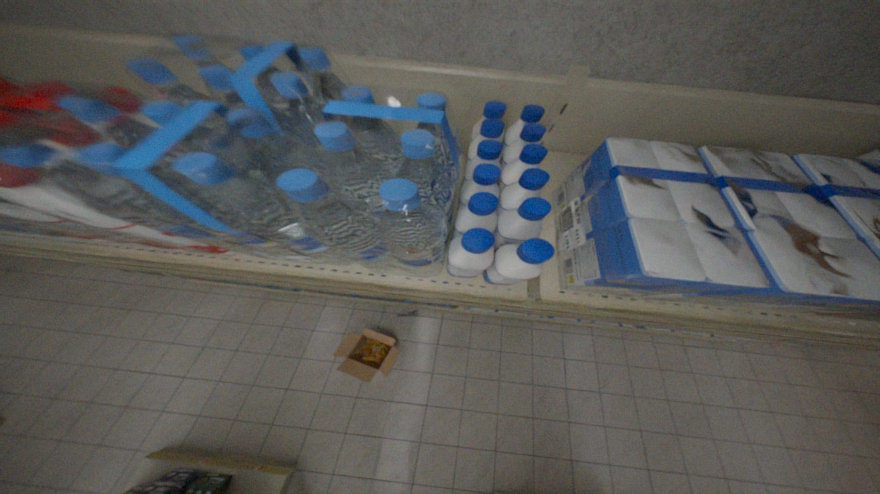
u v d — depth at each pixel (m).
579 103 0.416
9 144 0.166
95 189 0.206
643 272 0.217
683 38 0.327
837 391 1.917
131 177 0.167
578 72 0.361
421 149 0.189
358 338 1.819
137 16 0.375
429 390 1.808
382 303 2.007
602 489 1.565
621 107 0.415
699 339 1.989
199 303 2.066
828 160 0.302
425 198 0.242
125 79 0.472
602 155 0.316
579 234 0.336
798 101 0.375
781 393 1.894
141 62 0.230
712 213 0.251
